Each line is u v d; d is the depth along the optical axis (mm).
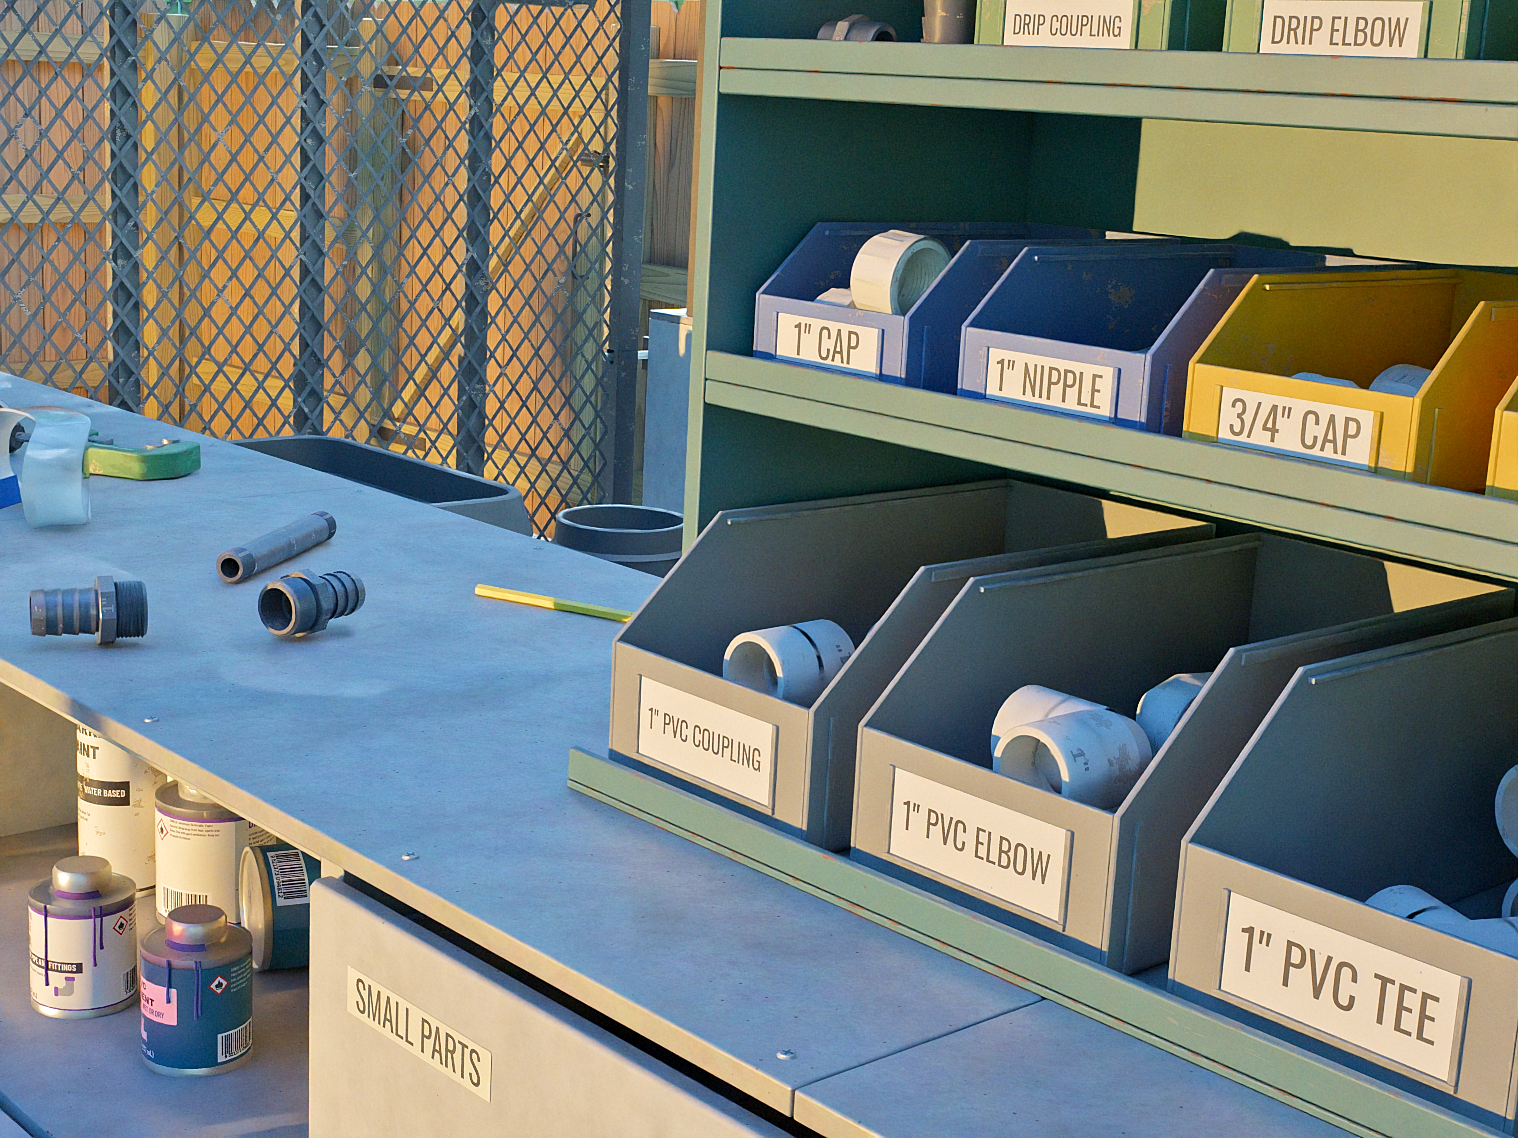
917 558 1152
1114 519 1136
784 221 1064
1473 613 951
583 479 5772
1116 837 813
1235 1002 776
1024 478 1203
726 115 1027
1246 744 857
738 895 914
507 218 5970
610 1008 814
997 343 936
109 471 1738
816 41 968
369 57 6324
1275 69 793
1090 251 994
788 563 1091
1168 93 829
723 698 971
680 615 1050
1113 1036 795
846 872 900
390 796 1015
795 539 1091
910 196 1119
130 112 2630
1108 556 998
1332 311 915
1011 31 914
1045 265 975
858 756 914
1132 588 1013
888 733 921
